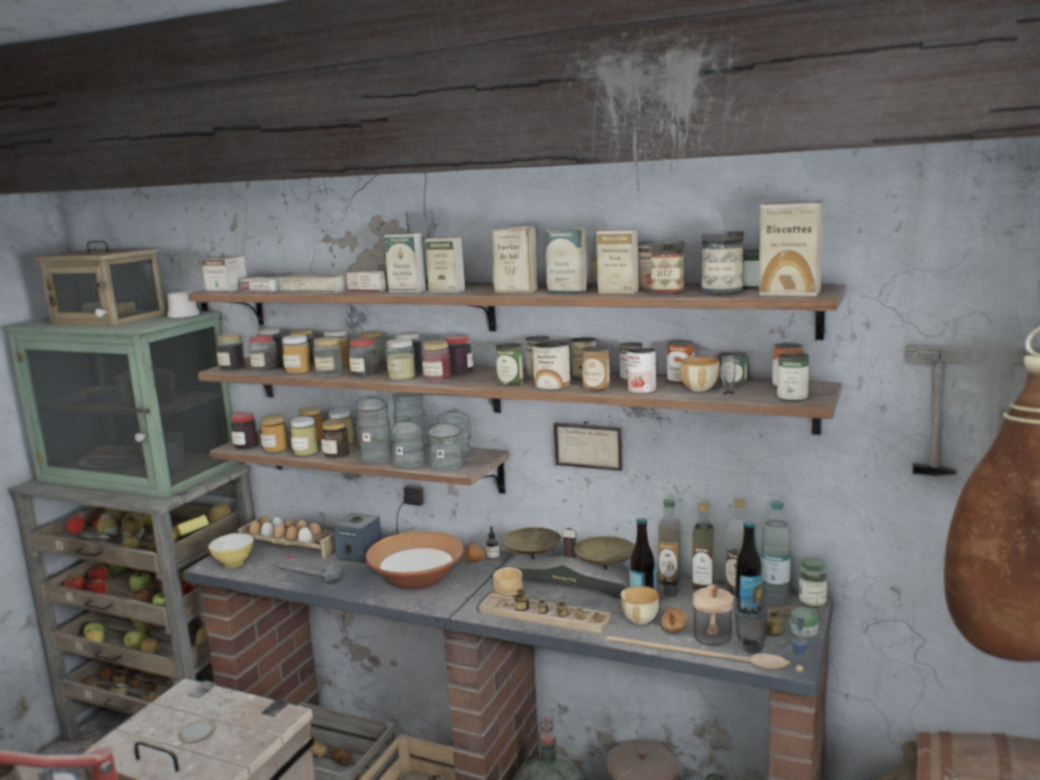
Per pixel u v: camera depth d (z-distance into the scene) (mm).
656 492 2624
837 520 2423
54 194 3300
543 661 2946
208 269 2805
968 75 1156
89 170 1824
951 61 1160
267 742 1388
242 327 3115
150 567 2967
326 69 1538
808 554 2481
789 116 1256
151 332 2862
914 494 2324
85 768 1371
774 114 1263
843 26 1201
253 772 1343
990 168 2073
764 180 2284
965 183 2101
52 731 3417
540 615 2418
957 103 1168
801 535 2476
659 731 2828
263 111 1615
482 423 2810
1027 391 1287
